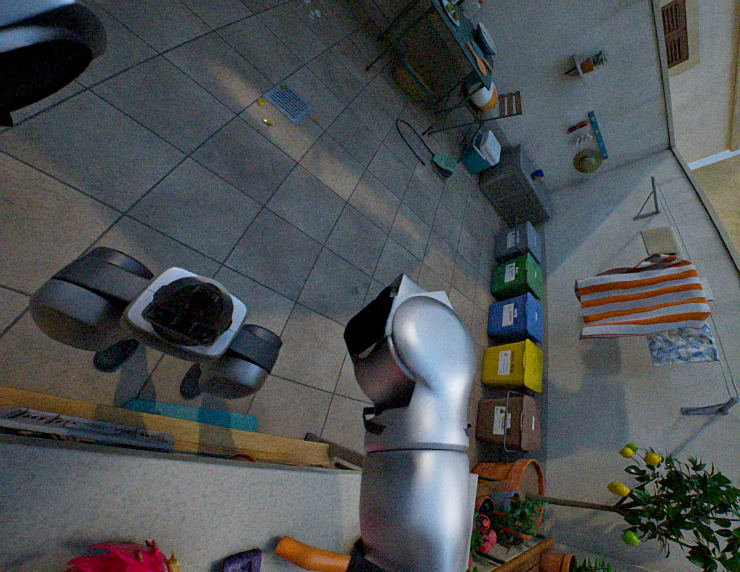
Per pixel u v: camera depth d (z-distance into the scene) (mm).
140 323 272
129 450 205
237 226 985
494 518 939
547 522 1667
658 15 1675
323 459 868
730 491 1054
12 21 60
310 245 1239
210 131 948
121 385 635
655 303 1589
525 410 1781
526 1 1776
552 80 2243
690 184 2222
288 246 1149
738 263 1689
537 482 1760
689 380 1588
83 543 159
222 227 939
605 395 1883
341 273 1352
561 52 2035
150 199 767
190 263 835
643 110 2298
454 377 167
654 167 2563
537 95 2385
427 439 137
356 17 1836
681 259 1583
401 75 2028
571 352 2225
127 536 178
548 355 2345
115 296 280
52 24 69
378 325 165
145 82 788
